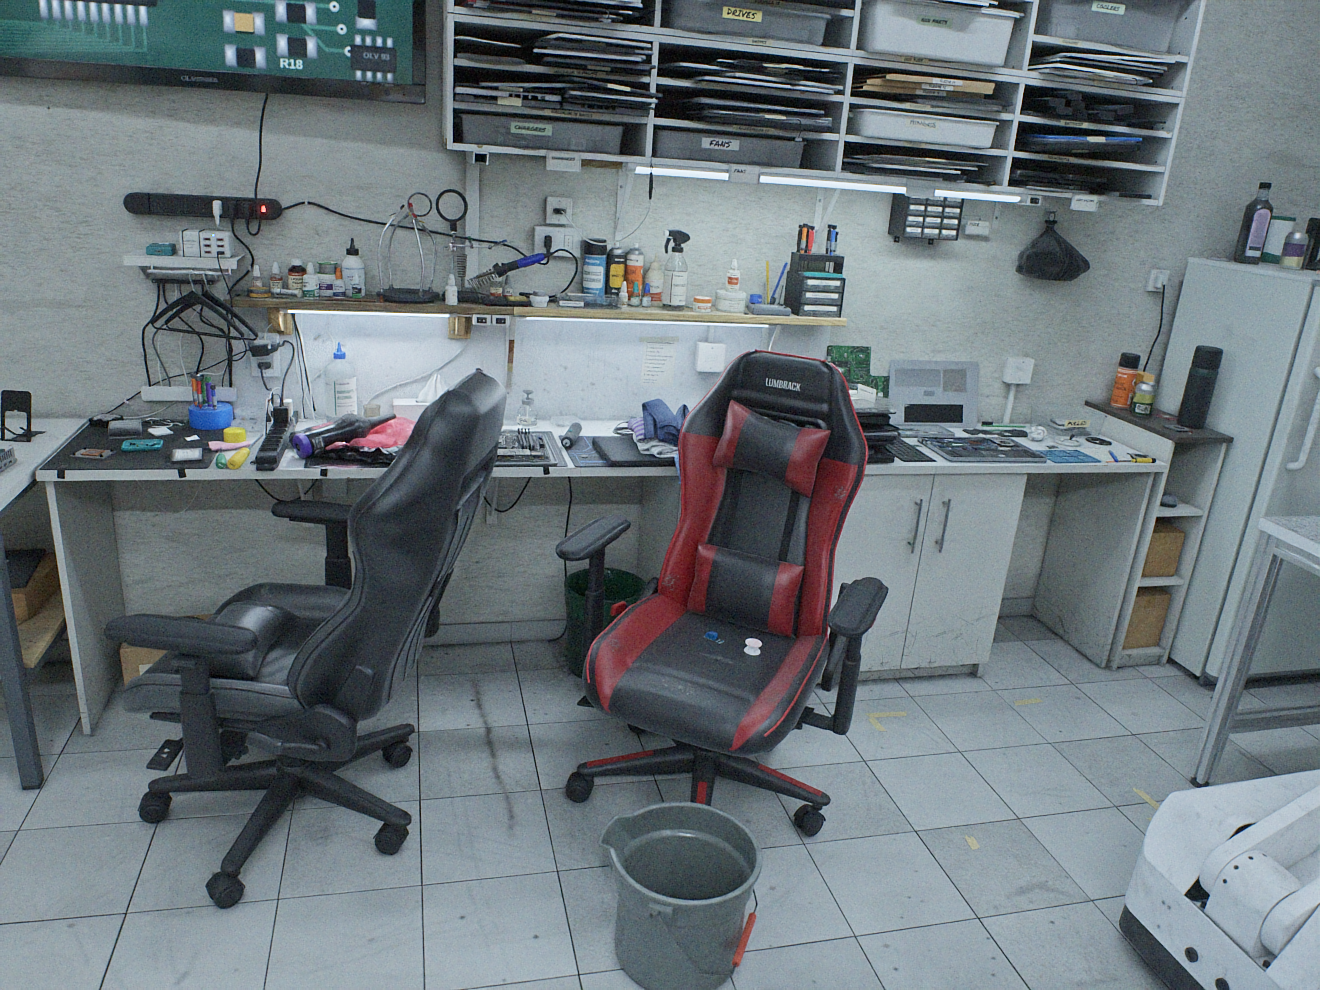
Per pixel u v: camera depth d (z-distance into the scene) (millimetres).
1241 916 1764
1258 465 2963
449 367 2824
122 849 2123
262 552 2879
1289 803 1865
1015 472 2875
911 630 3008
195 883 2047
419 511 1770
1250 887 1759
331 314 2690
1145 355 3394
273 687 1926
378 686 1994
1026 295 3199
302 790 2235
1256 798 1979
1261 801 1970
